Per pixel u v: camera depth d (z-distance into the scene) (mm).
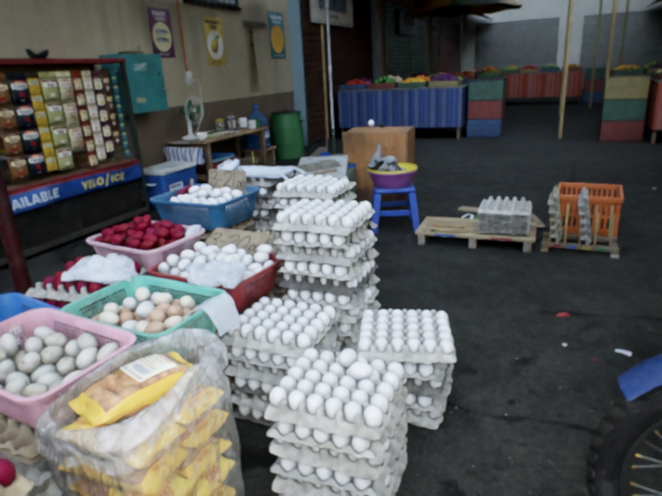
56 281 1730
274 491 1389
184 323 1387
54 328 1422
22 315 1402
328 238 1721
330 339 1684
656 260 2787
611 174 4828
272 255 1916
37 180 3442
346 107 7988
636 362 1880
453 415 1650
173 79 4919
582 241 3131
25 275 2066
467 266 2844
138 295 1622
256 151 5933
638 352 1942
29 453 1117
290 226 1768
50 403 1099
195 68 5203
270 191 2494
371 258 1919
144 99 4283
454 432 1574
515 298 2433
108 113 4107
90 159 3733
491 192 4406
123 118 3997
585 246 2926
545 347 2009
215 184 2513
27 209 3250
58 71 3772
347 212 1801
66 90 3485
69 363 1262
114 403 993
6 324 1363
